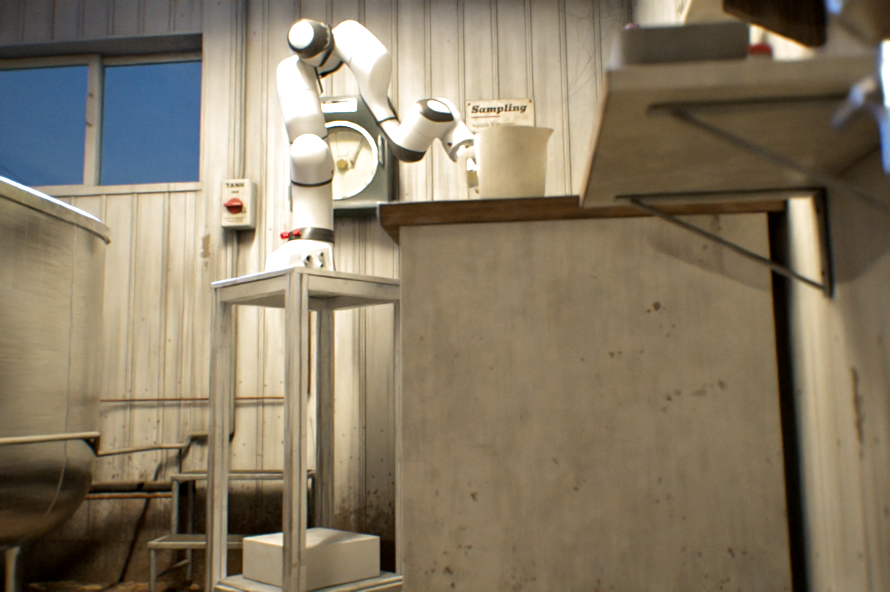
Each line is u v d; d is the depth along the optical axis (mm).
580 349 1231
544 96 2961
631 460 1203
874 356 928
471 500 1220
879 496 926
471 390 1240
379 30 3060
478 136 1387
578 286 1243
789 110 766
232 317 2950
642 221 1246
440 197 2954
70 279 2292
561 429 1219
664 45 734
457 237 1273
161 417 2955
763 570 1165
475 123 2966
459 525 1217
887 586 911
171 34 3139
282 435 2904
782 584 1160
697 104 753
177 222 3047
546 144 1387
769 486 1178
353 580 2127
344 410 2892
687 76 719
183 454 2933
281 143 3044
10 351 2018
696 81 718
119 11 3183
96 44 3212
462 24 3024
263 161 3038
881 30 485
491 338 1247
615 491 1200
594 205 1146
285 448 1986
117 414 2978
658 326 1223
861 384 967
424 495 1228
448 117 2235
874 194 915
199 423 2941
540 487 1212
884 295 897
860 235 957
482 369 1243
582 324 1236
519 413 1229
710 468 1190
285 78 2322
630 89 723
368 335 2917
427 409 1244
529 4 3007
